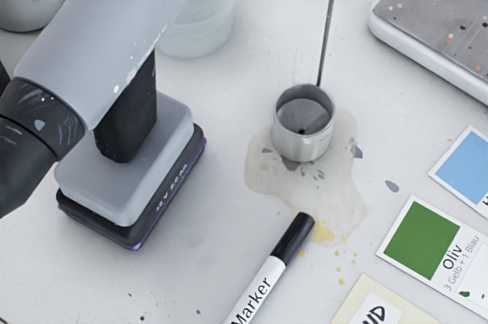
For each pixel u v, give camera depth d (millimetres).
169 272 630
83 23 451
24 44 716
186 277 629
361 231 642
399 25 683
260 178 662
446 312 615
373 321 611
